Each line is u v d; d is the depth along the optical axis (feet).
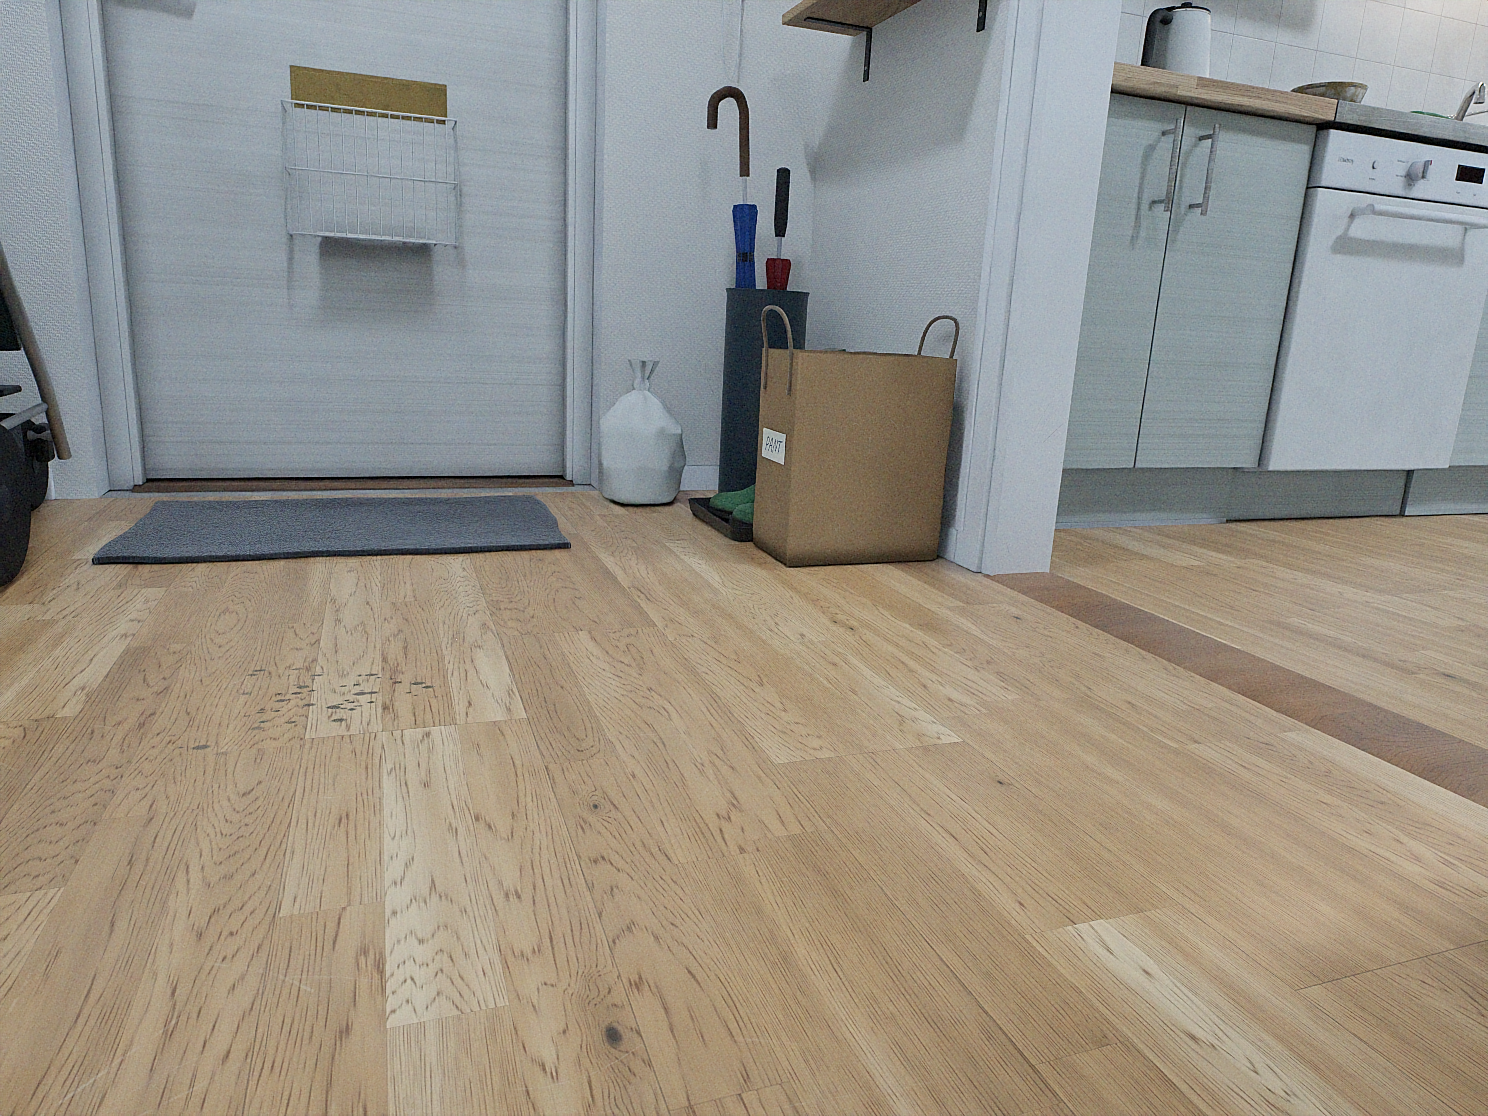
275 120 6.490
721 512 6.457
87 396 6.124
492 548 5.416
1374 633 4.741
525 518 6.163
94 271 6.217
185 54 6.235
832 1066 1.810
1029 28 4.898
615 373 7.235
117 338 6.346
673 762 3.000
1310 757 3.276
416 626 4.125
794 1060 1.819
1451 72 9.311
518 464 7.584
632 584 4.925
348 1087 1.704
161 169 6.335
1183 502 7.230
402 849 2.450
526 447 7.575
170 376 6.629
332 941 2.087
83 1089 1.671
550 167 7.154
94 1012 1.849
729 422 7.053
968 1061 1.839
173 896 2.213
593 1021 1.892
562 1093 1.715
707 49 6.917
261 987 1.938
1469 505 8.355
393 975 1.992
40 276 5.885
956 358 5.690
